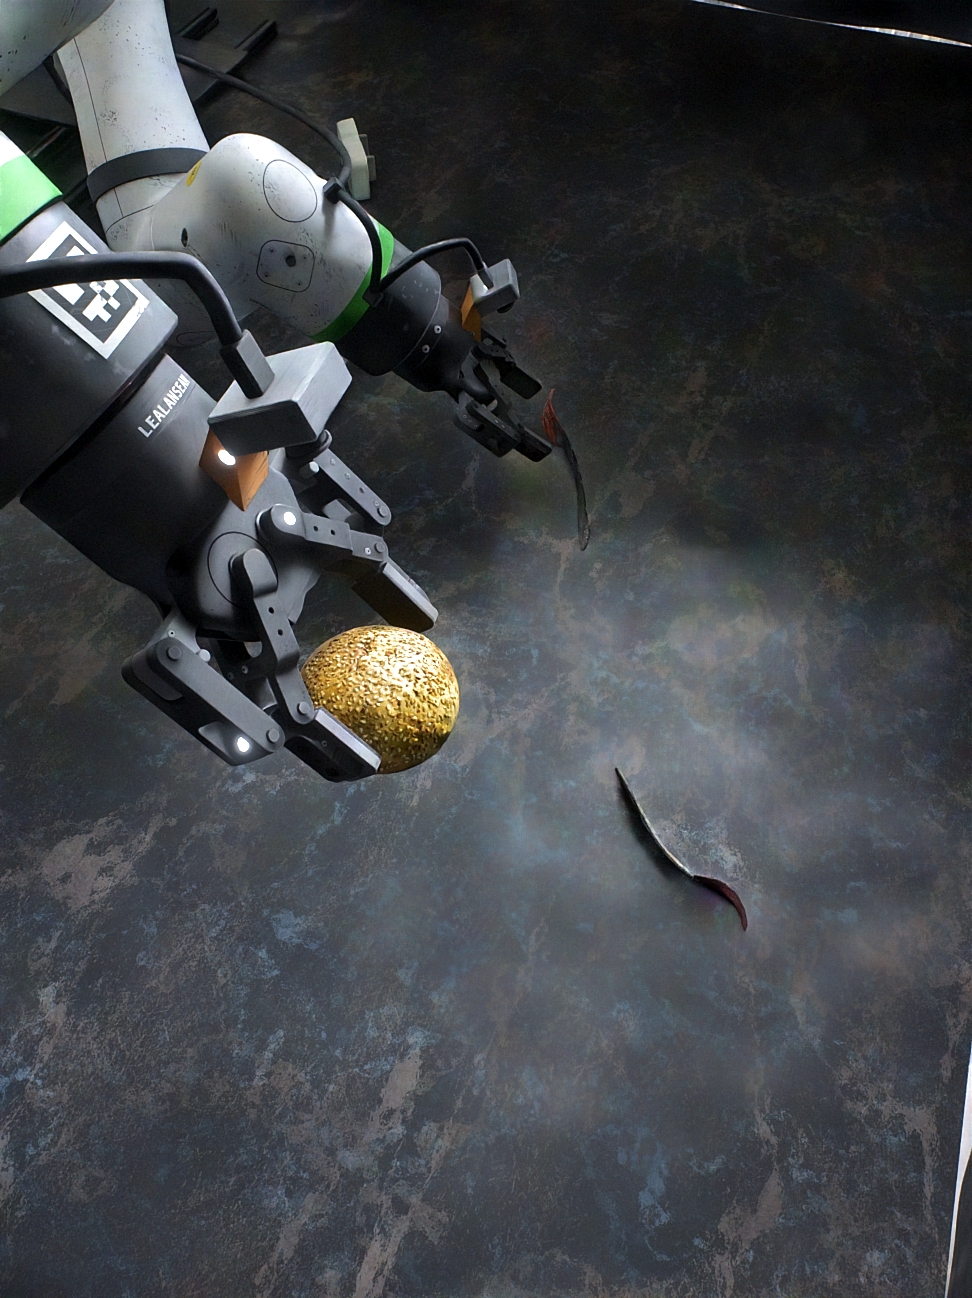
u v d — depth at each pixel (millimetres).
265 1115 610
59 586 846
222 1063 627
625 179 1211
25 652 807
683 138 1265
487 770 746
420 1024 640
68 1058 628
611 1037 636
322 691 418
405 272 767
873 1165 595
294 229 707
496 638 816
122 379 316
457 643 813
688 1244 572
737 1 1475
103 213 801
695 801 732
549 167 1226
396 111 1302
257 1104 613
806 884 696
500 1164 595
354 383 997
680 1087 619
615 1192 586
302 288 733
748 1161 596
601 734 764
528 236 1143
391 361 795
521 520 891
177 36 1360
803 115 1298
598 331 1045
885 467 931
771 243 1135
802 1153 599
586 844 712
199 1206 582
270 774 744
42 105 1253
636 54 1392
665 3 1482
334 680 418
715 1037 637
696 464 932
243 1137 603
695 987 655
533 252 1125
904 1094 618
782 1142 602
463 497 907
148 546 345
